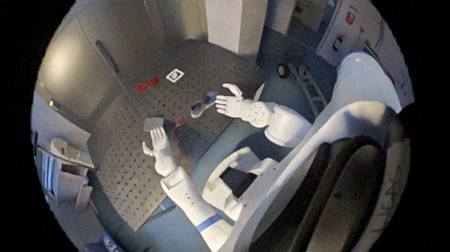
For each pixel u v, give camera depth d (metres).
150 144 0.617
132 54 0.753
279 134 0.330
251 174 0.435
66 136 0.635
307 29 2.948
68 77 0.293
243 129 1.449
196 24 1.608
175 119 0.674
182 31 1.524
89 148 0.582
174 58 0.888
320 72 1.919
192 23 1.535
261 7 0.694
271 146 1.368
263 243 0.061
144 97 0.740
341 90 0.072
